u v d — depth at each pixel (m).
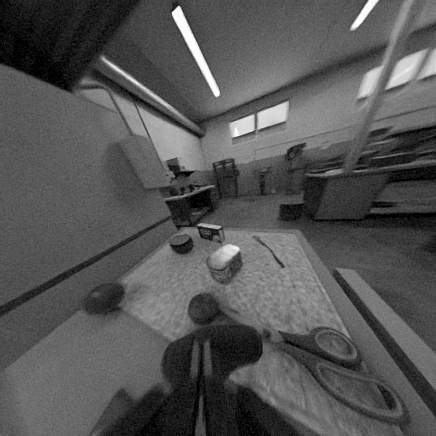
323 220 1.625
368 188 1.261
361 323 0.172
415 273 0.788
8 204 0.277
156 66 1.677
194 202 3.129
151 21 1.216
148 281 0.317
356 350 0.142
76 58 0.183
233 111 3.190
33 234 0.307
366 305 0.309
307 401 0.122
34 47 0.162
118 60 1.516
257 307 0.213
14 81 0.288
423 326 0.558
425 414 0.108
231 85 2.290
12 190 0.282
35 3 0.154
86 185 0.406
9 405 0.544
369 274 0.833
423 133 2.333
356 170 1.282
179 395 0.065
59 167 0.351
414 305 0.635
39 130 0.320
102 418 0.131
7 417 0.513
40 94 0.323
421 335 0.534
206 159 4.207
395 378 0.127
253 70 2.036
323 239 1.274
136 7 0.142
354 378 0.125
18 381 0.176
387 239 1.117
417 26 1.776
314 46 1.800
